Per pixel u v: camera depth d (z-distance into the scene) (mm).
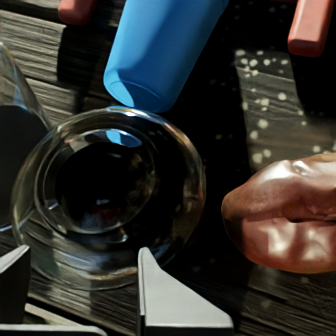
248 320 378
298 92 445
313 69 452
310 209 340
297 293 381
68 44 499
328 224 339
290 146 426
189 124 447
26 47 505
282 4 483
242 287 388
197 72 467
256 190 352
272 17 479
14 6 534
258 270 391
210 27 451
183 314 158
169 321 153
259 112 443
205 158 433
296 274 386
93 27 514
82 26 519
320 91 442
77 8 493
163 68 415
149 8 425
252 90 452
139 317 174
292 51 453
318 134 427
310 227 340
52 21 531
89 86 477
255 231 347
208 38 459
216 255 400
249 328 376
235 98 451
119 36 428
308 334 369
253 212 346
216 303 386
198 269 398
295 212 341
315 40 444
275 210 341
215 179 424
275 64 459
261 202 347
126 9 435
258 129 436
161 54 415
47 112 472
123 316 392
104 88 474
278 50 464
